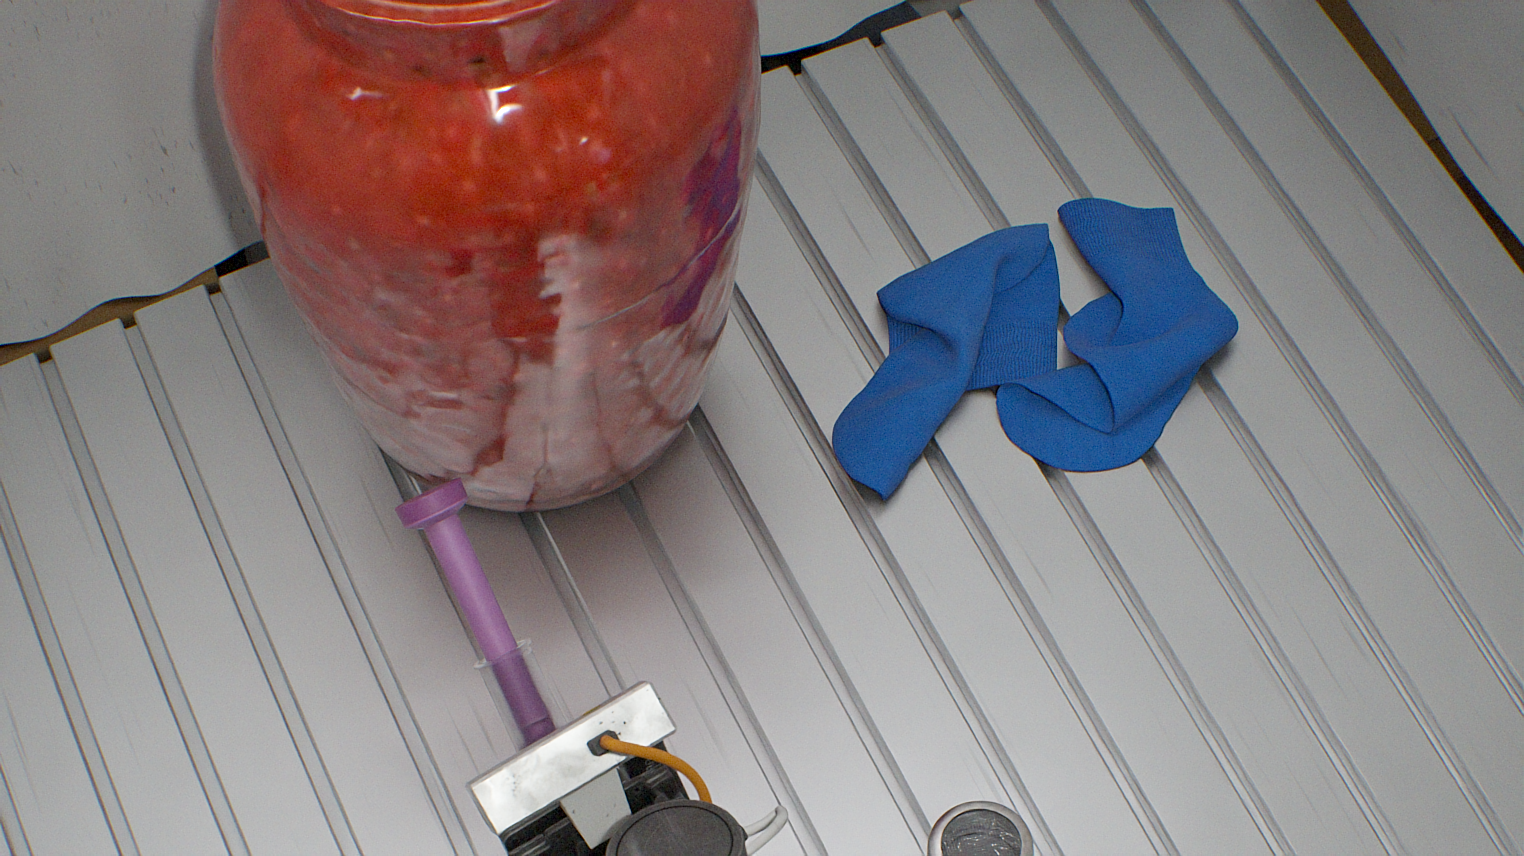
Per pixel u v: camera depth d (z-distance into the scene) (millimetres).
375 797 1539
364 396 1513
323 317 1447
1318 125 1755
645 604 1590
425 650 1581
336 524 1622
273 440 1665
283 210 1374
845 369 1660
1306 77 1758
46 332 1692
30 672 1583
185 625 1594
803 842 1532
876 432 1618
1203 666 1561
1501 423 1631
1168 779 1529
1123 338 1651
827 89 1762
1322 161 1726
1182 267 1680
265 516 1626
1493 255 1689
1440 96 1713
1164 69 1764
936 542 1603
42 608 1617
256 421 1658
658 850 1221
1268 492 1613
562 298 1393
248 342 1685
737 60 1373
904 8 2015
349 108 1314
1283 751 1535
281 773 1548
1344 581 1587
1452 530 1598
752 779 1537
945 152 1751
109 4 1504
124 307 1912
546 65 1307
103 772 1565
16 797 1546
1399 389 1644
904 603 1599
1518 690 1556
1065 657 1566
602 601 1592
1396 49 1749
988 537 1608
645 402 1525
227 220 1691
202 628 1593
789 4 1742
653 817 1236
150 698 1573
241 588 1618
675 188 1369
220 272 2177
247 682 1575
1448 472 1616
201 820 1536
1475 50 1646
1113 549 1598
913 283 1662
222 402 1665
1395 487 1612
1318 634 1568
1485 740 1534
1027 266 1682
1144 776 1531
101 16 1506
